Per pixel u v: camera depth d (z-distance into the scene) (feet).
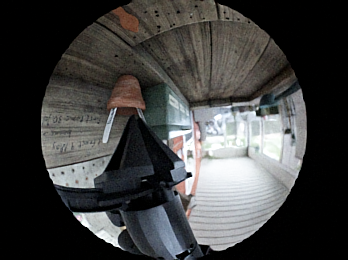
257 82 0.667
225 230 2.166
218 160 12.340
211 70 0.597
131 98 0.415
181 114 0.974
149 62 0.399
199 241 1.907
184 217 0.164
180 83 0.818
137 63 0.371
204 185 6.944
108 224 0.346
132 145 0.192
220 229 2.352
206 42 0.330
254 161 9.044
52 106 0.185
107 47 0.216
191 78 0.729
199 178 8.290
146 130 0.326
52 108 0.187
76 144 0.340
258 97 0.889
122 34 0.183
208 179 7.822
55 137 0.211
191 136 5.445
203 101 1.442
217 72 0.617
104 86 0.508
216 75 0.664
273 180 4.120
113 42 0.204
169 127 0.622
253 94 0.985
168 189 0.184
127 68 0.392
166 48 0.380
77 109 0.354
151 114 0.646
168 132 0.607
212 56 0.438
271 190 3.266
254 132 10.166
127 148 0.172
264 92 0.713
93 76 0.361
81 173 0.348
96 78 0.390
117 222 0.189
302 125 1.467
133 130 0.247
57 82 0.184
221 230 2.274
